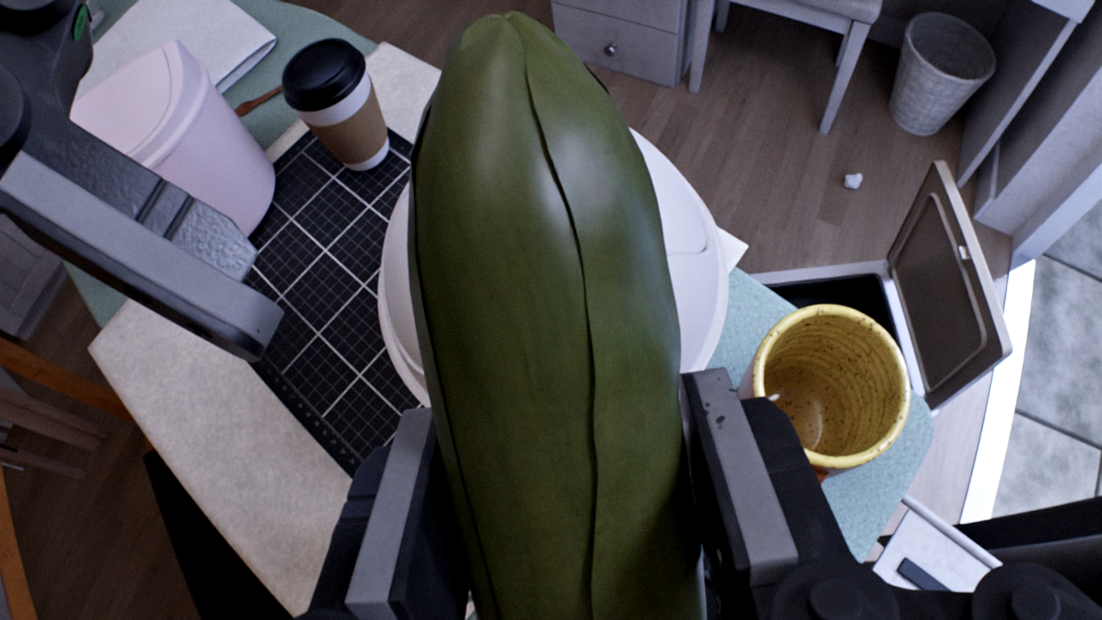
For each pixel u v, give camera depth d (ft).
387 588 0.204
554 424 0.219
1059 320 4.179
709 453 0.239
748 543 0.197
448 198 0.214
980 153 4.321
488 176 0.209
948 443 3.926
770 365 1.190
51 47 0.198
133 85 1.209
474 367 0.221
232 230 0.235
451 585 0.257
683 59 5.253
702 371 0.289
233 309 0.220
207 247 0.228
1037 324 4.192
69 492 4.376
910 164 4.903
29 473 4.477
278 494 1.310
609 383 0.220
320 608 0.213
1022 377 4.040
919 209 2.447
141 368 1.480
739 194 4.927
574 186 0.210
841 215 4.760
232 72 1.908
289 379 1.418
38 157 0.193
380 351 1.426
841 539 0.204
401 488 0.249
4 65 0.175
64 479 4.429
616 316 0.220
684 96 5.405
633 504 0.234
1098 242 4.409
